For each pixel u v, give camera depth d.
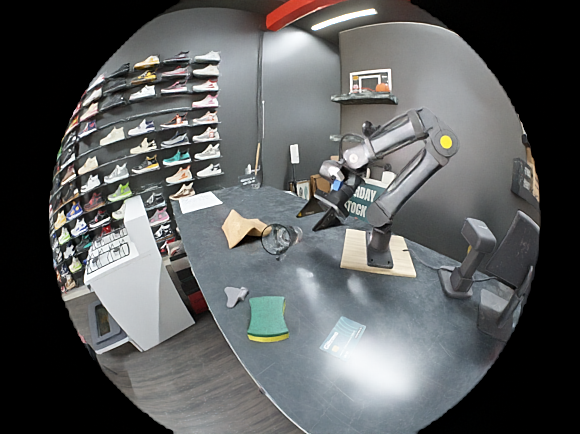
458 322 0.240
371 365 0.214
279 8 1.259
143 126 1.223
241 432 0.471
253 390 0.796
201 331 1.183
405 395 0.145
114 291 0.665
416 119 0.300
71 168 0.690
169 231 1.792
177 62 1.163
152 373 0.687
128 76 0.878
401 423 0.093
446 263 0.431
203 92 1.592
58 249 0.606
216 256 0.491
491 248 0.228
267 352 0.248
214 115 1.705
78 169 0.836
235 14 1.217
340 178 0.473
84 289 1.005
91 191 1.062
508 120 0.434
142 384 0.538
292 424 0.573
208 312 1.377
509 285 0.666
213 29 1.212
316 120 2.854
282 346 0.260
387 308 0.323
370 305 0.336
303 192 3.150
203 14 0.958
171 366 0.816
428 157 0.314
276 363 0.229
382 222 0.453
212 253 0.503
